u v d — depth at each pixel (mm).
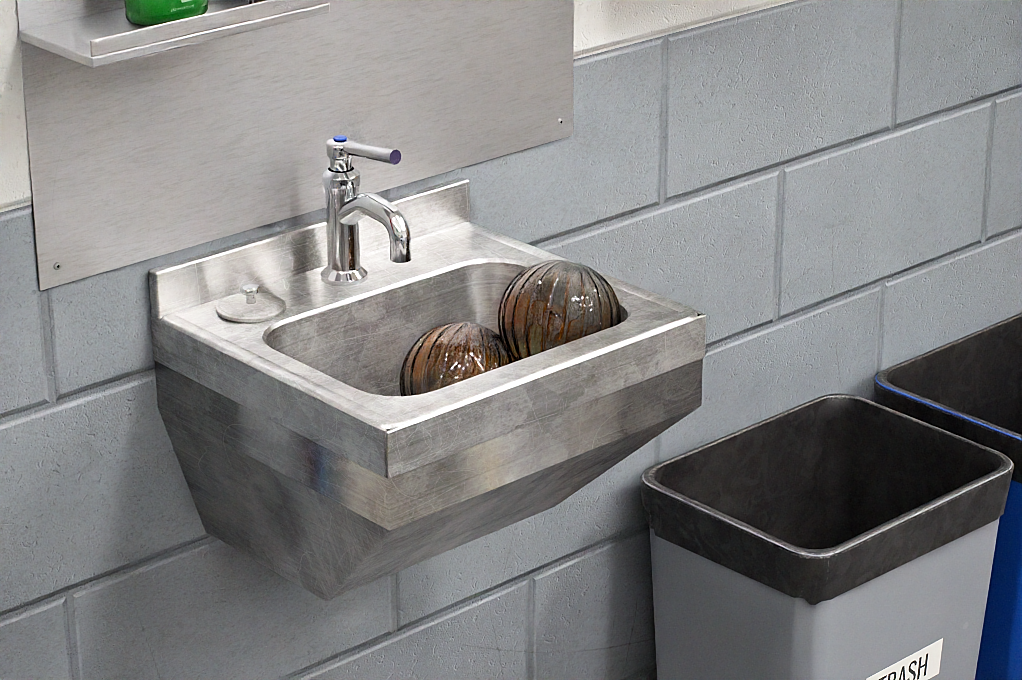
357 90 2509
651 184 2852
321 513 2301
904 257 3221
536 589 2920
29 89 2247
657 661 3021
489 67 2623
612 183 2807
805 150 3022
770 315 3068
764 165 2978
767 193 2996
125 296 2391
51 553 2420
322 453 2258
